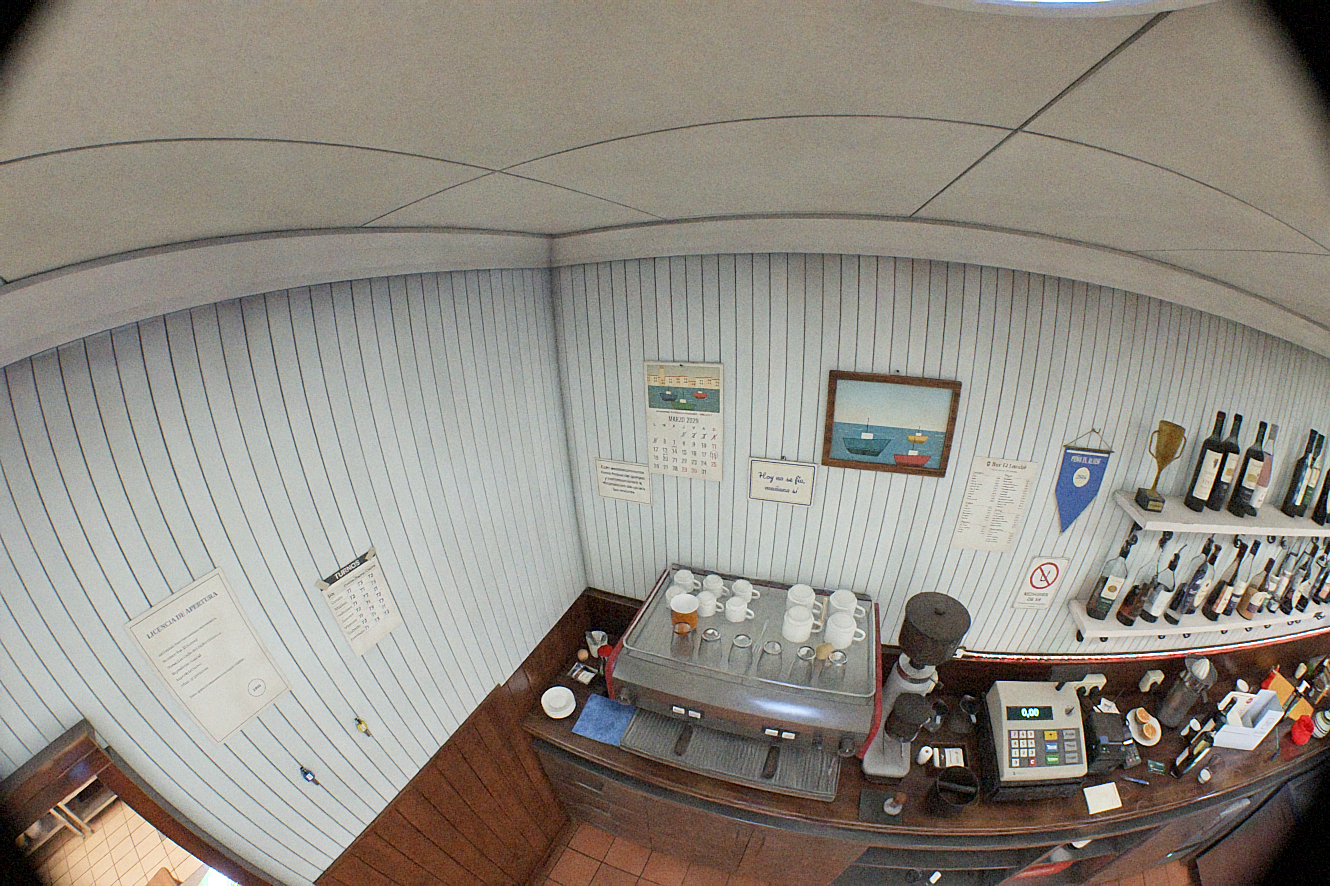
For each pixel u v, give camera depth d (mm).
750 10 167
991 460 941
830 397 1063
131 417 322
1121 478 768
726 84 272
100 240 183
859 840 874
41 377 176
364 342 725
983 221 686
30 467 165
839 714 833
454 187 508
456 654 1009
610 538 1542
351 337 695
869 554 1174
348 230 585
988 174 392
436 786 888
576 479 1508
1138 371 674
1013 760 764
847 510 1159
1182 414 622
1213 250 287
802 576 1288
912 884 1008
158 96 88
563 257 1215
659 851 1399
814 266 981
